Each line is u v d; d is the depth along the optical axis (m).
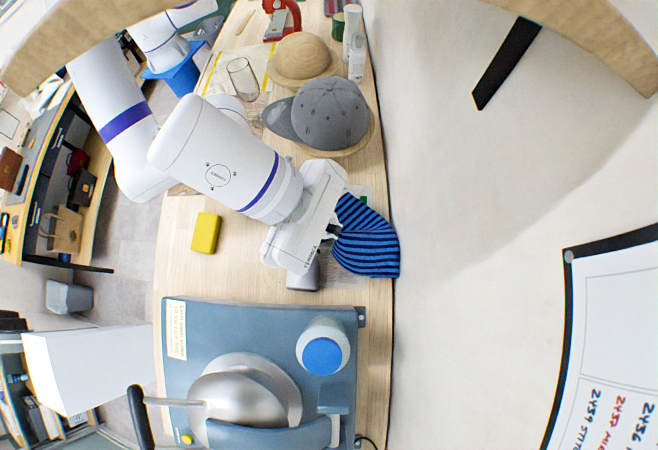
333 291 0.525
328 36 0.747
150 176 0.321
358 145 0.526
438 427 0.224
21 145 0.744
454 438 0.180
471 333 0.206
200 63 1.975
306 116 0.463
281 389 0.368
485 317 0.186
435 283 0.313
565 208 0.102
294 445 0.243
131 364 1.000
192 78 0.836
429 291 0.333
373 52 0.692
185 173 0.233
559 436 0.056
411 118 0.402
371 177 0.591
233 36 0.780
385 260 0.495
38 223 0.782
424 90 0.325
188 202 0.593
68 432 0.679
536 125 0.121
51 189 1.235
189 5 0.501
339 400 0.314
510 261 0.159
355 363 0.393
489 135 0.183
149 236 1.521
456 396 0.206
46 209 1.187
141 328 1.218
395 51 0.448
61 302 1.028
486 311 0.186
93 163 1.447
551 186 0.114
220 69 0.718
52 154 0.857
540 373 0.101
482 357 0.178
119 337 0.999
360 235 0.470
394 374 0.477
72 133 1.401
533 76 0.112
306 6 0.822
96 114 0.237
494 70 0.148
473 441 0.145
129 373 0.950
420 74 0.331
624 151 0.054
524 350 0.125
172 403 0.241
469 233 0.229
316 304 0.519
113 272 1.447
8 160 0.612
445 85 0.255
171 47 0.649
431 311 0.319
